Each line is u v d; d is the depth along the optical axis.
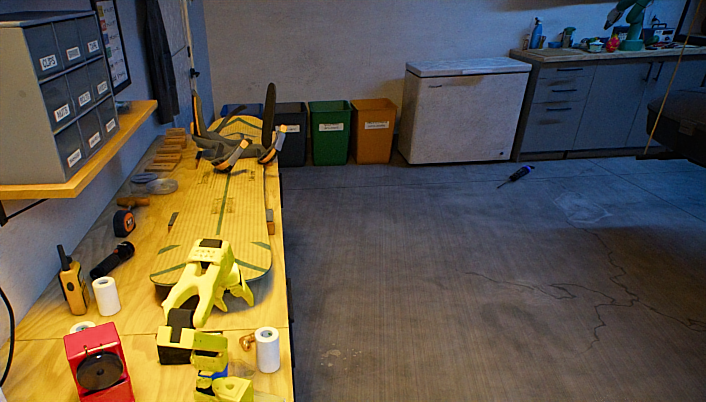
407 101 4.409
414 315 2.481
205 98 4.103
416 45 4.472
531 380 2.069
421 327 2.394
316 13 4.311
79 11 1.058
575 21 4.431
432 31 4.420
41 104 0.833
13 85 0.816
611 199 3.673
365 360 2.195
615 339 2.288
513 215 3.487
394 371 2.129
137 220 1.465
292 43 4.423
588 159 4.462
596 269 2.824
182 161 1.954
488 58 4.392
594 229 3.259
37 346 0.958
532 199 3.723
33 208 1.114
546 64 4.026
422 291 2.671
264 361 0.856
